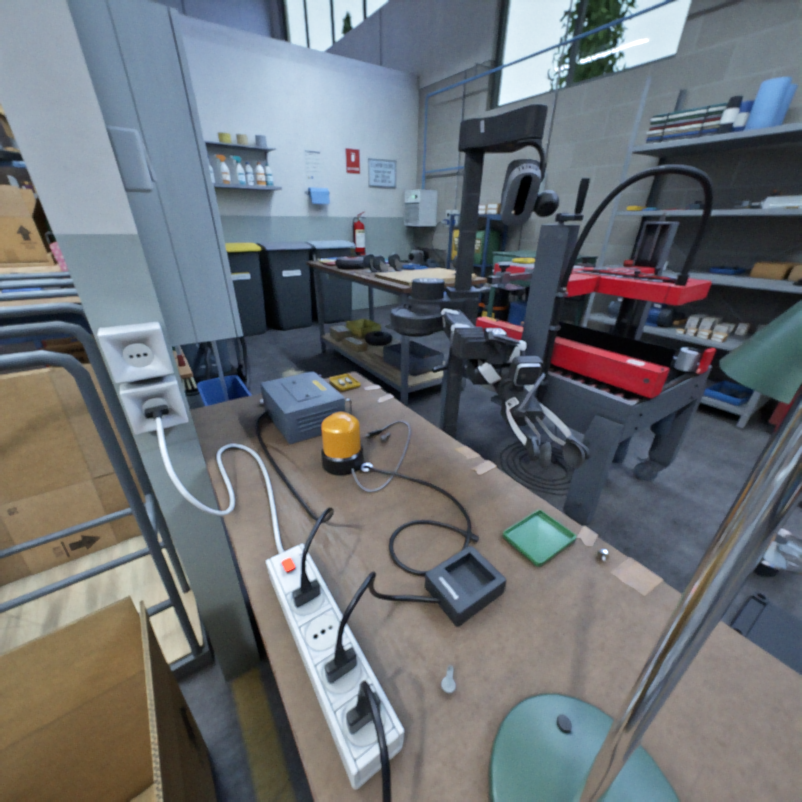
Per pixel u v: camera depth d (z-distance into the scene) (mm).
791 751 379
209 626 968
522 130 685
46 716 672
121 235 573
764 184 2400
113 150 552
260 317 4078
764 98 2048
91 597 1242
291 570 506
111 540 1423
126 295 604
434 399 2738
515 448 2165
